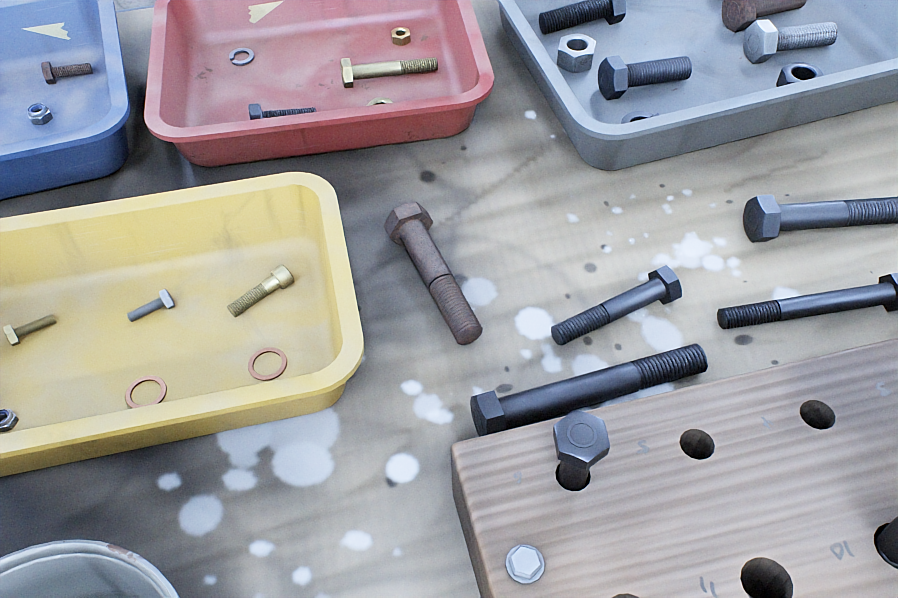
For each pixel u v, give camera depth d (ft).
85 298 1.463
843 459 1.071
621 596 0.980
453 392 1.338
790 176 1.626
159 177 1.668
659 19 1.942
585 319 1.375
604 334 1.402
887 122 1.715
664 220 1.562
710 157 1.666
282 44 1.920
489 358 1.377
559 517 1.031
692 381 1.339
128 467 1.269
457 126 1.683
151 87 1.641
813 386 1.140
